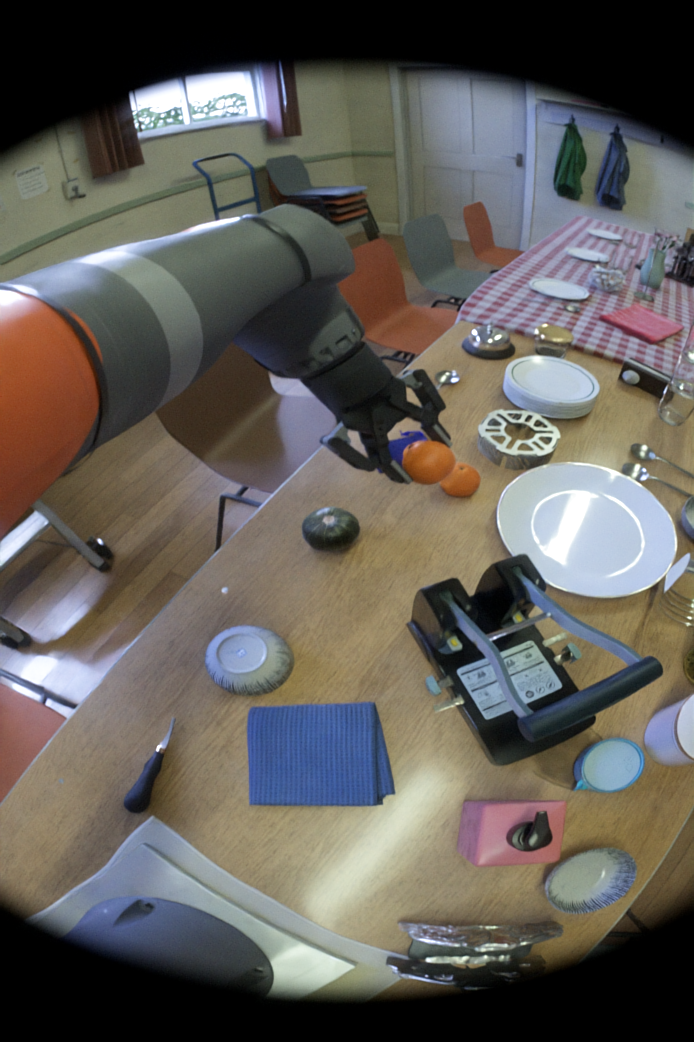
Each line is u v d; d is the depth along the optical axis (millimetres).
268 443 1255
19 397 130
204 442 1210
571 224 1788
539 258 1401
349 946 349
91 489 1787
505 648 563
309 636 624
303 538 720
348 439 500
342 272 358
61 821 454
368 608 645
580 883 378
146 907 361
